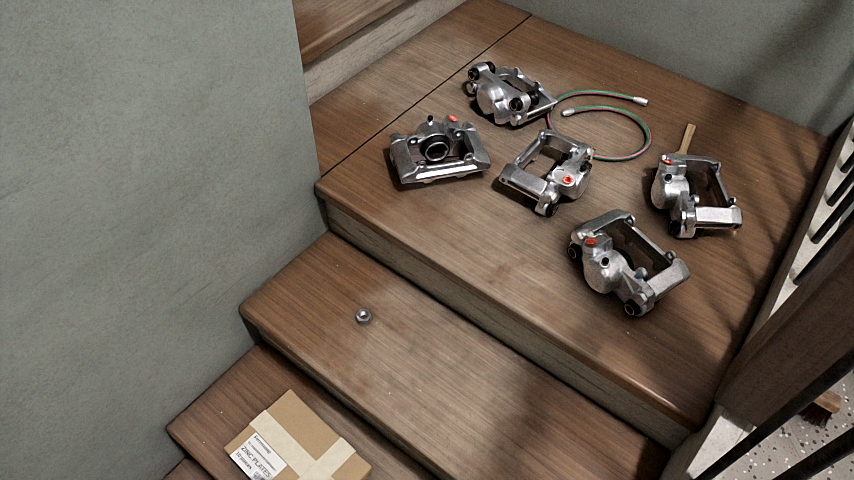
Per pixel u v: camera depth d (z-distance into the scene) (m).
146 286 1.033
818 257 0.958
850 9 1.246
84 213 0.855
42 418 0.981
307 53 1.318
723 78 1.525
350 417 1.313
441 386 1.178
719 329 1.074
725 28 1.442
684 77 1.580
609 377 1.035
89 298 0.940
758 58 1.437
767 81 1.458
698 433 0.969
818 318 0.663
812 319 0.669
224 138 1.010
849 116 1.384
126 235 0.940
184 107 0.908
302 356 1.214
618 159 1.348
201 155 0.987
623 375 1.012
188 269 1.101
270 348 1.417
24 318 0.857
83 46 0.731
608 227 1.143
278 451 1.229
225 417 1.304
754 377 0.786
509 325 1.193
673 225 1.190
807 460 0.496
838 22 1.277
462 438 1.111
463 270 1.146
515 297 1.109
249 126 1.045
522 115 1.367
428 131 1.287
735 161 1.369
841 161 1.232
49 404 0.979
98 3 0.719
